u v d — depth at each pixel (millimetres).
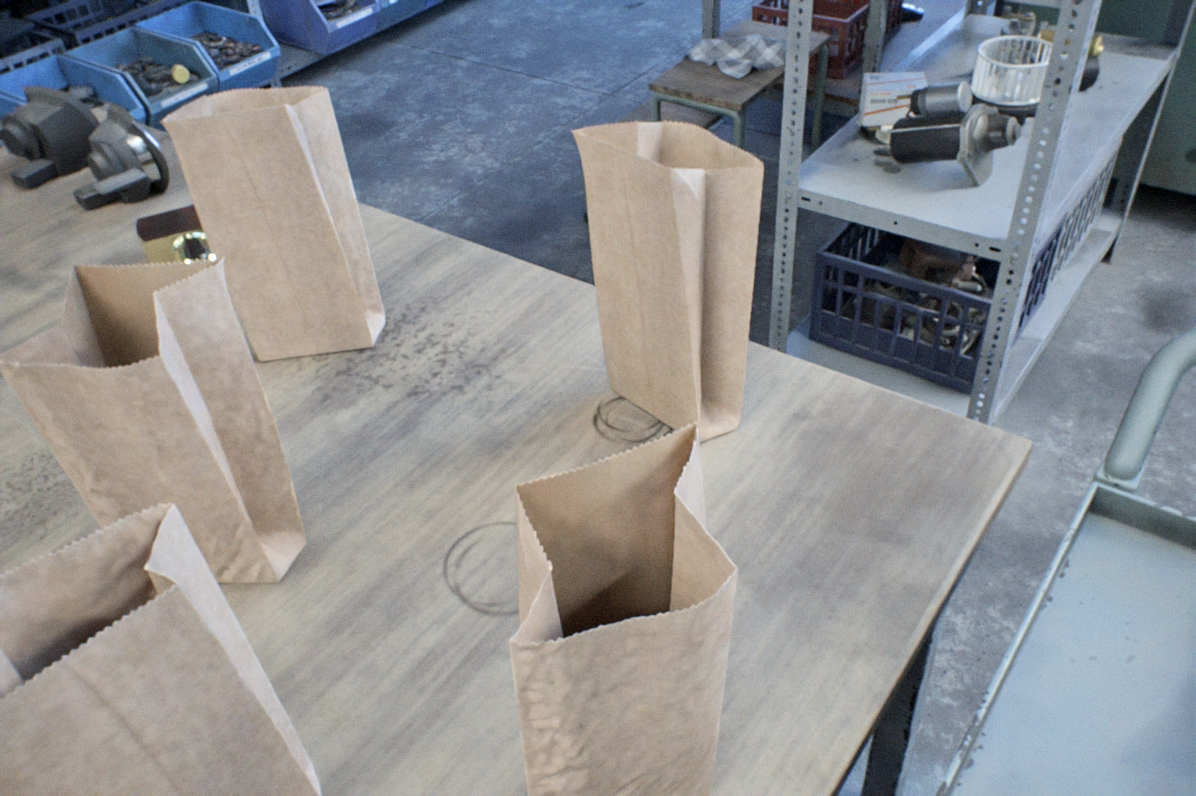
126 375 656
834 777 686
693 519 507
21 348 681
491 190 2992
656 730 557
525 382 1026
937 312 1933
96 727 491
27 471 973
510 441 960
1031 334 2122
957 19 3244
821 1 3275
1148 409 781
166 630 495
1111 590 751
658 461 550
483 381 1032
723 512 874
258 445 794
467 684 759
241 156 923
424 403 1011
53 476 965
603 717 536
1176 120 2457
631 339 930
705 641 510
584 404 994
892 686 738
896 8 3104
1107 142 1895
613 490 548
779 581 814
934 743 1570
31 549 895
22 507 936
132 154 1321
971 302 1868
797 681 743
